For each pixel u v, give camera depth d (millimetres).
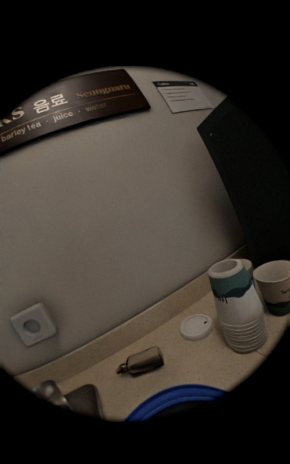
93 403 255
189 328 350
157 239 441
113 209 415
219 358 248
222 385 197
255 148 258
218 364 238
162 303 423
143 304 427
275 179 252
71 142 393
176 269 453
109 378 314
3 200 351
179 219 459
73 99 384
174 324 400
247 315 216
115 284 410
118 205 418
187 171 471
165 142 457
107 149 415
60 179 385
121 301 413
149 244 436
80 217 395
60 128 375
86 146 402
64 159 388
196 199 475
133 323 402
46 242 374
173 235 453
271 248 321
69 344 378
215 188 495
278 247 303
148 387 256
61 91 375
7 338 342
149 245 435
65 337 377
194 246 469
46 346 365
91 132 406
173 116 469
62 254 382
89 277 396
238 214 370
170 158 459
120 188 421
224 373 216
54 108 371
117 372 298
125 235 420
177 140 468
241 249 494
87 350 373
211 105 509
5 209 352
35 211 370
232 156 312
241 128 261
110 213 413
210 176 492
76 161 395
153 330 416
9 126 343
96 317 397
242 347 229
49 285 373
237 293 219
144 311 417
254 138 249
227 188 366
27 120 354
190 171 474
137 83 444
